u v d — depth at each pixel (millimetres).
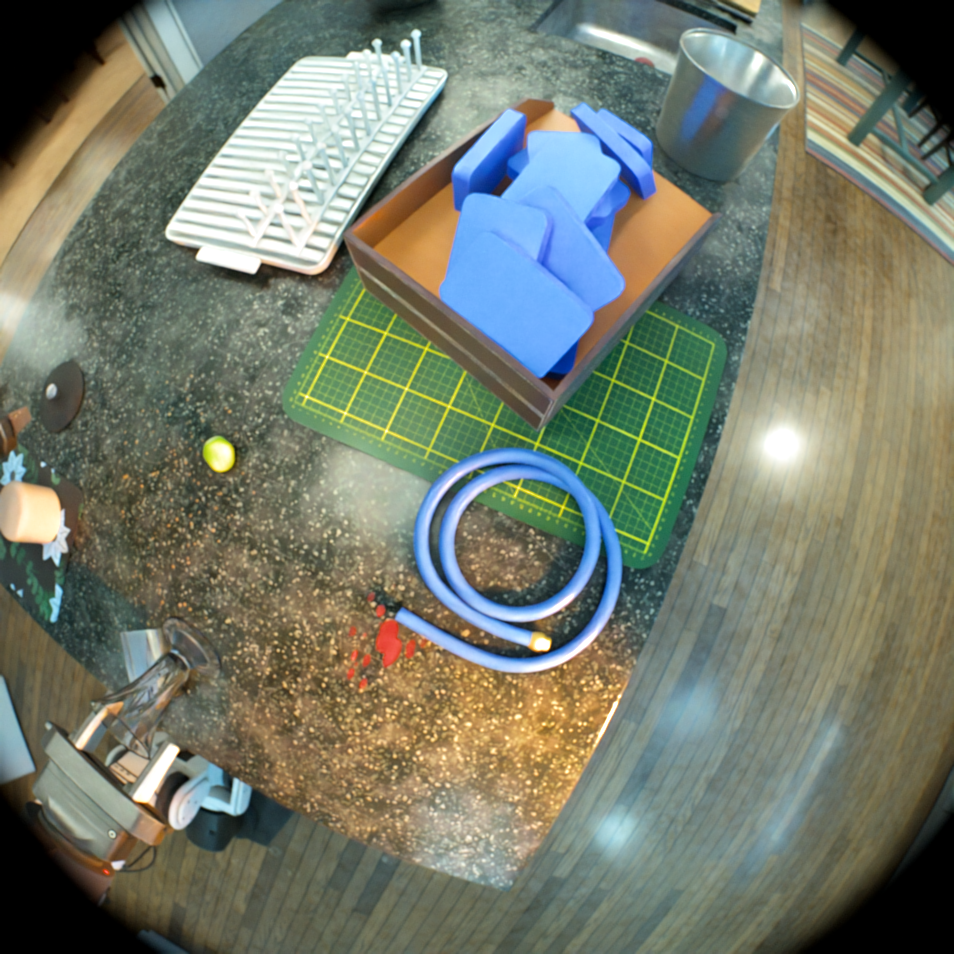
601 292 439
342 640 529
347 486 553
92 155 1706
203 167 623
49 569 527
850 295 1602
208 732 507
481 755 511
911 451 1511
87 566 533
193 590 533
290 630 529
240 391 568
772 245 1621
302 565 540
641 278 517
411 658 527
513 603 537
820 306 1588
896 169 1747
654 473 556
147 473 552
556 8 739
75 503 542
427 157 620
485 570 542
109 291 591
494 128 459
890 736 1343
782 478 1489
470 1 693
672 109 549
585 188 451
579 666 527
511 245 413
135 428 561
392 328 577
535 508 549
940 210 1724
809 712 1371
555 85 649
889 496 1484
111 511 544
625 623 534
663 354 577
